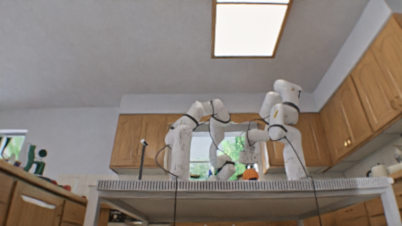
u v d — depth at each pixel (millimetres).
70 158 3082
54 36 2252
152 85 3012
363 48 2039
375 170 1887
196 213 1803
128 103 3108
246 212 1768
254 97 3134
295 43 2382
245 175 1390
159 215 1930
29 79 2846
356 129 2209
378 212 1490
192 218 1996
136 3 1972
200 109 1307
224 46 2307
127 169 2809
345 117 2400
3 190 1121
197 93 3171
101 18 2095
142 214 1784
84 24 2145
